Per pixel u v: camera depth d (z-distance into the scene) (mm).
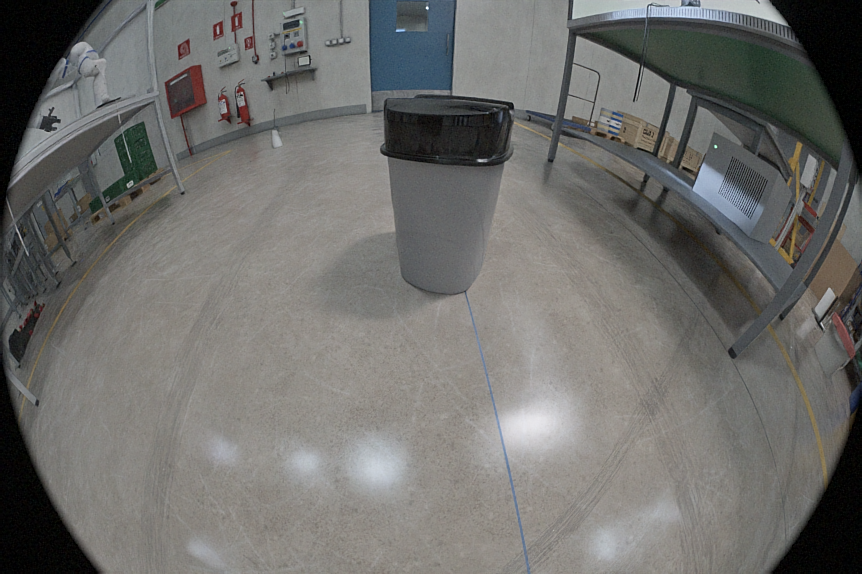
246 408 307
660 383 346
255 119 2742
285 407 320
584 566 158
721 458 201
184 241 661
